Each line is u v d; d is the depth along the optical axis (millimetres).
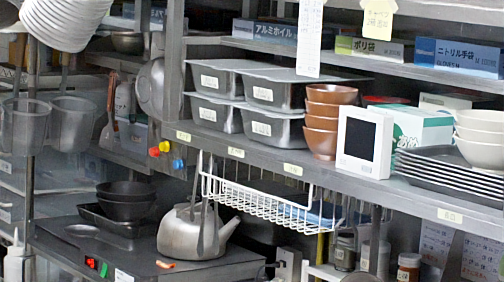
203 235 2648
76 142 3094
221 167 3115
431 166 2007
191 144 2570
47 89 3148
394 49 2258
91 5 2218
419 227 2506
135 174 3445
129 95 3247
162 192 3371
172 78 2631
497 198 1891
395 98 2417
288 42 2522
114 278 2761
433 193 2013
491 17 1834
